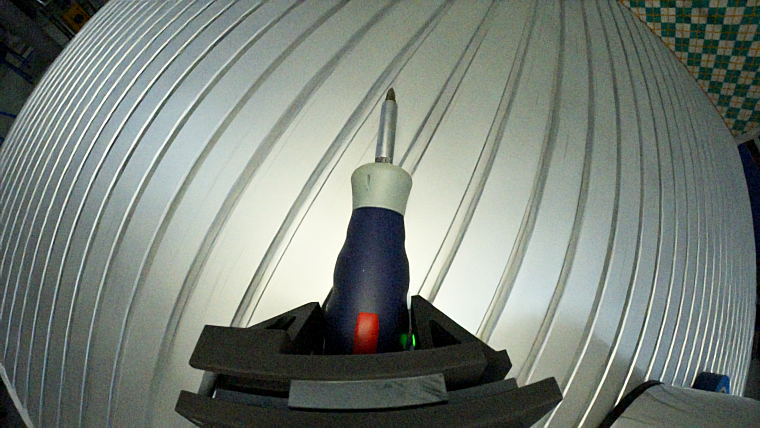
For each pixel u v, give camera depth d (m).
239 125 0.166
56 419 0.083
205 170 0.158
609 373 0.141
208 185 0.156
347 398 0.056
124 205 0.148
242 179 0.163
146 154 0.158
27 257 0.120
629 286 0.163
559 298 0.156
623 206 0.173
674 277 0.163
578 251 0.161
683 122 0.227
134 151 0.165
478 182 0.179
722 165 0.231
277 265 0.149
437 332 0.106
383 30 0.193
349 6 0.200
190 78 0.175
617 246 0.164
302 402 0.055
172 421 0.116
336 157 0.177
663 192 0.184
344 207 0.158
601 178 0.177
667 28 0.270
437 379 0.060
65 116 0.163
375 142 0.168
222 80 0.175
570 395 0.137
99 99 0.170
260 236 0.151
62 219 0.137
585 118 0.190
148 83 0.174
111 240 0.141
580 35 0.227
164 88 0.173
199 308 0.139
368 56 0.185
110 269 0.141
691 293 0.161
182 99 0.170
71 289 0.125
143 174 0.154
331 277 0.149
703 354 0.143
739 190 0.229
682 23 0.226
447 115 0.176
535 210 0.169
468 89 0.183
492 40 0.201
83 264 0.135
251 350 0.066
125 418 0.107
